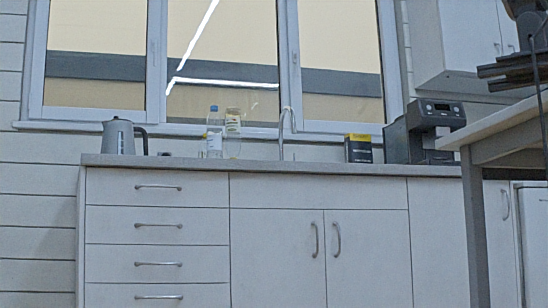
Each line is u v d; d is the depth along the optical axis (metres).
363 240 2.710
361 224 2.723
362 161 3.271
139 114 3.230
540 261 2.894
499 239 2.897
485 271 1.486
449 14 3.404
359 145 3.286
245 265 2.550
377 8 3.796
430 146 3.137
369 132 3.558
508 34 3.492
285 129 3.450
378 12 3.788
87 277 2.375
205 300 2.477
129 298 2.400
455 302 2.765
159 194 2.520
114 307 2.378
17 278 2.839
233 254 2.547
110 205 2.468
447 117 3.044
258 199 2.624
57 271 2.897
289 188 2.671
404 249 2.752
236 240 2.563
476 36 3.423
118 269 2.413
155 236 2.479
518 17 1.162
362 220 2.728
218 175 2.601
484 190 2.930
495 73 1.128
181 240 2.503
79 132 3.077
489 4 3.501
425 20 3.526
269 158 3.299
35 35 3.169
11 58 3.049
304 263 2.618
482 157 1.497
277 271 2.580
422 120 3.006
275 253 2.594
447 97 3.677
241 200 2.604
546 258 2.907
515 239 2.921
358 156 3.269
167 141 3.174
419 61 3.580
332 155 3.397
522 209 2.949
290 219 2.643
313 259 2.632
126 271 2.420
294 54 3.526
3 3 3.095
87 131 3.084
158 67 3.310
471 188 1.524
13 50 3.060
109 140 2.764
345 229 2.698
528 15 1.115
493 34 3.461
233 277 2.527
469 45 3.395
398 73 3.719
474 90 3.669
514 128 1.386
